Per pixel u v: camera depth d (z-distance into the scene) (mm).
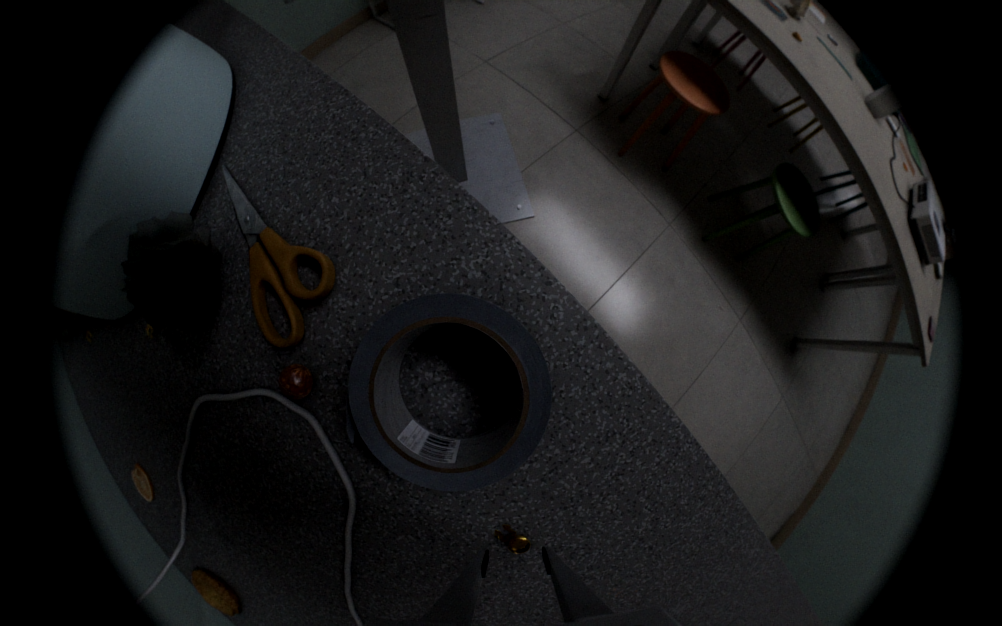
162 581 145
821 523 1011
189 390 176
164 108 102
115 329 166
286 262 169
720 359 1150
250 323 180
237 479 180
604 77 1093
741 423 1168
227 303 178
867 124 405
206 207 173
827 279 1187
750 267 1153
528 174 1084
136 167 101
